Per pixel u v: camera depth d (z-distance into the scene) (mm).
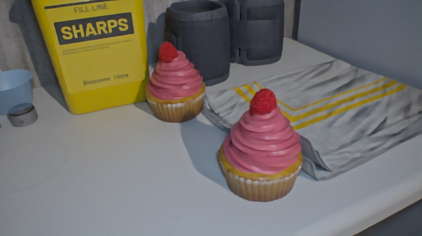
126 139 323
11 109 353
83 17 314
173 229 225
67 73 336
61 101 399
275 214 233
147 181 269
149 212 239
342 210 233
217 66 407
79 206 246
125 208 243
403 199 252
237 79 434
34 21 400
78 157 300
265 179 224
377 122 323
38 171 284
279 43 465
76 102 357
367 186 253
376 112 340
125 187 263
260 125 224
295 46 539
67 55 327
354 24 449
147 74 376
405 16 376
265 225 225
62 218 236
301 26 554
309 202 241
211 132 328
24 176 279
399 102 357
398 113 337
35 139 328
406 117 329
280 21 449
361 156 280
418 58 375
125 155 300
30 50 413
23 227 230
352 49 464
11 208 246
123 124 347
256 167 225
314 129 317
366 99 365
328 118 334
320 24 511
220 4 407
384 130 313
